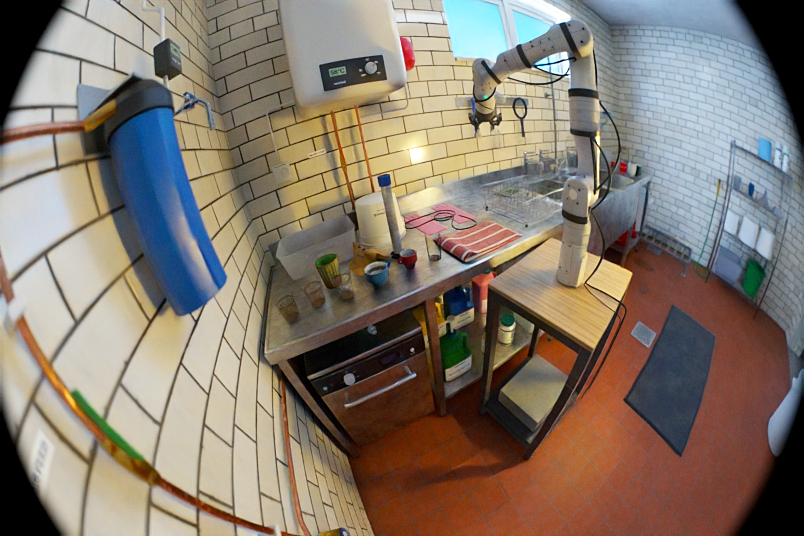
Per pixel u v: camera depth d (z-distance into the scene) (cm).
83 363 8.7
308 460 64.0
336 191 119.3
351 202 119.6
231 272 65.6
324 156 109.8
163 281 24.4
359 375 85.6
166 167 21.1
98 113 9.2
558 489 72.1
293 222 116.4
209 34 58.0
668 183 164.0
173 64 21.9
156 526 7.3
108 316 15.1
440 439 113.9
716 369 59.0
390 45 69.0
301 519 35.5
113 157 14.7
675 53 72.7
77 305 9.7
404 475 100.1
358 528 65.1
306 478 55.1
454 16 113.5
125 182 16.7
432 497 87.9
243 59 72.9
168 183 21.9
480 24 121.1
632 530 33.2
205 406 30.9
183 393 26.5
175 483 14.8
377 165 122.1
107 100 10.7
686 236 155.7
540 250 87.9
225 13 56.0
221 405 36.1
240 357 53.4
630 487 52.3
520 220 106.2
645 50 109.8
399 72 75.0
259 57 75.9
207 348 39.5
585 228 56.8
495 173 151.3
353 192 123.0
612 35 138.9
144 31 15.9
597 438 83.8
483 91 64.0
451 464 100.7
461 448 106.9
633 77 148.2
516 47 45.2
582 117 43.9
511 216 111.6
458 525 73.3
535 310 63.4
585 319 55.1
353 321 71.5
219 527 16.6
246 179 98.1
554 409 65.5
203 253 28.7
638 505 41.7
